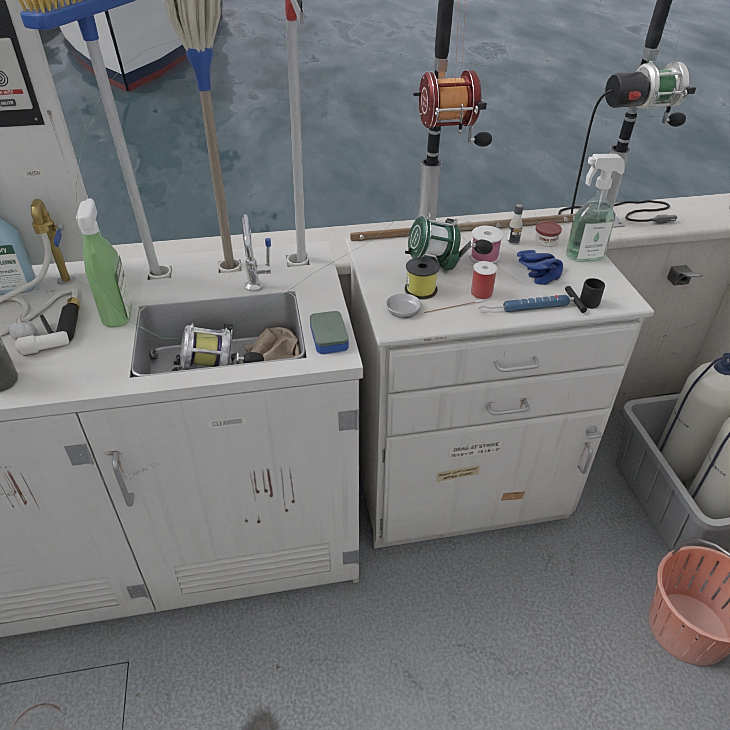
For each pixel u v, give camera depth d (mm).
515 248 1731
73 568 1607
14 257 1477
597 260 1689
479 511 1920
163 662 1746
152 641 1789
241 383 1318
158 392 1294
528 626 1831
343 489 1600
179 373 1331
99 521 1511
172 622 1830
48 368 1339
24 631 1743
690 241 1968
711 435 1968
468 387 1578
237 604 1873
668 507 1978
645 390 2429
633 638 1807
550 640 1801
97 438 1343
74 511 1474
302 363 1358
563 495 1947
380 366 1502
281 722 1636
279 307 1574
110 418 1315
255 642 1789
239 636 1802
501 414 1604
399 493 1793
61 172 1443
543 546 2027
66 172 1445
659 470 1991
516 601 1887
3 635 1737
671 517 1971
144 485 1460
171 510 1533
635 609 1872
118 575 1659
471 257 1686
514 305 1502
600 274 1640
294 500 1593
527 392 1621
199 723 1632
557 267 1635
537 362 1525
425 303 1539
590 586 1925
